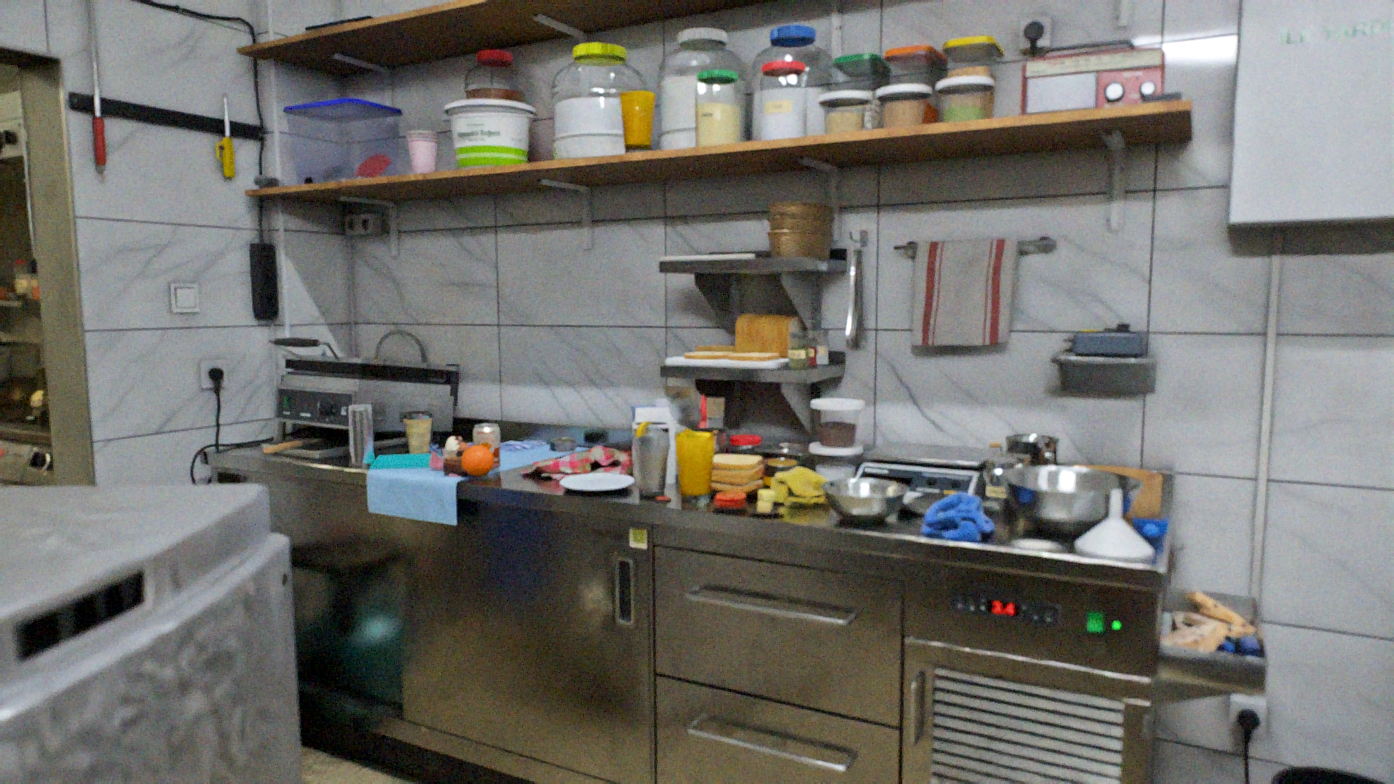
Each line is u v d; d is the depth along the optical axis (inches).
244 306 111.66
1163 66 66.03
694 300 97.38
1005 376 82.78
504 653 86.54
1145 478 75.04
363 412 93.41
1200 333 75.09
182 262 104.58
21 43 89.36
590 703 82.13
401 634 93.07
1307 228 70.83
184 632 46.81
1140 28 74.94
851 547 67.20
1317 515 72.37
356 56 109.17
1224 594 69.54
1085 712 61.89
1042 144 75.45
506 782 91.08
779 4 89.60
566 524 81.44
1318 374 71.43
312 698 100.66
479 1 89.72
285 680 60.64
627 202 100.19
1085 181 78.03
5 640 37.31
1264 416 73.12
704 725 76.41
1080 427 80.16
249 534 57.70
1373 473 70.35
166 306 103.20
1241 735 76.48
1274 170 66.21
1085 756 62.06
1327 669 73.07
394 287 118.39
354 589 97.81
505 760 87.62
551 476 88.13
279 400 107.69
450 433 115.49
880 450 80.46
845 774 70.63
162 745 44.98
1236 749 76.77
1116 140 71.61
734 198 93.96
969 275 81.02
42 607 39.30
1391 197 63.12
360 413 93.28
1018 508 66.38
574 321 105.18
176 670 46.11
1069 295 79.52
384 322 119.88
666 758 78.61
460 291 113.04
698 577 75.27
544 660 84.24
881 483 72.80
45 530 50.42
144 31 99.62
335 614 99.70
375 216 117.23
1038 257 80.43
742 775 75.11
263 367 114.36
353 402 99.86
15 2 88.75
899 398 87.69
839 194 88.47
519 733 86.62
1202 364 75.19
